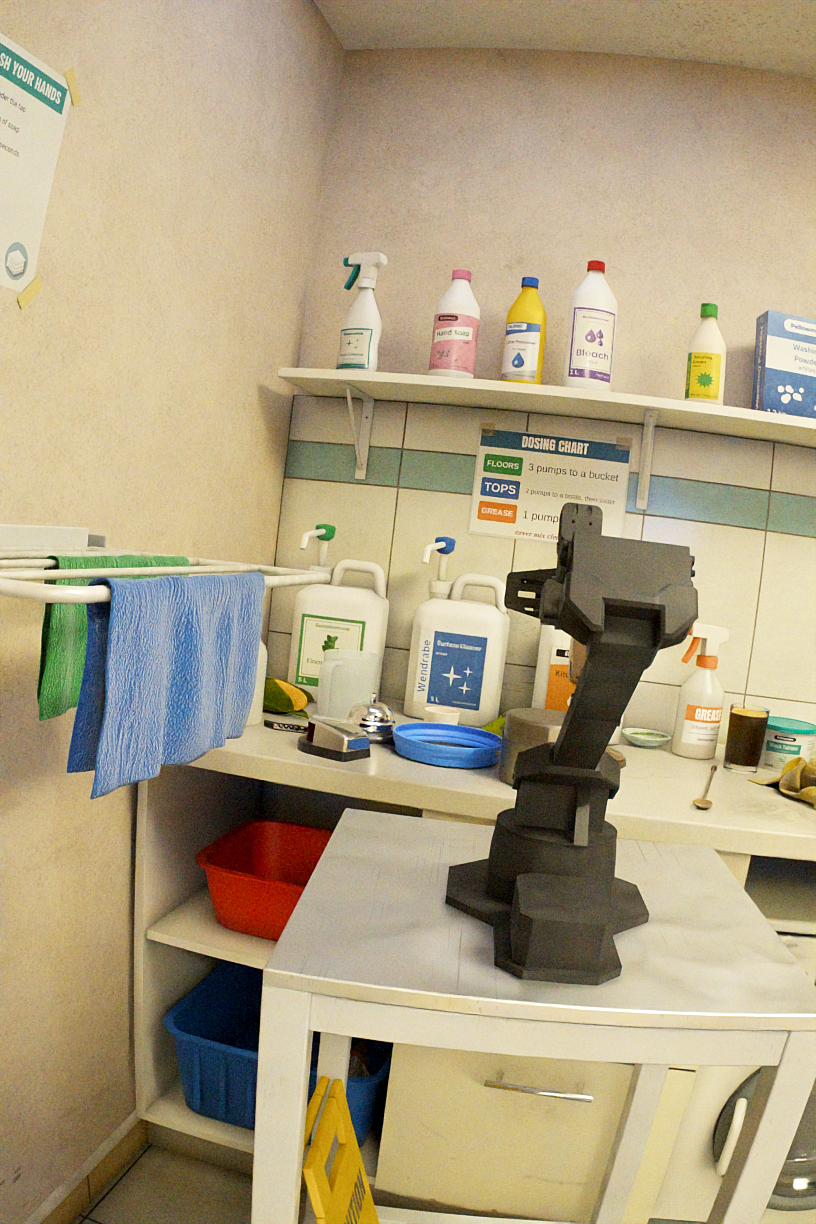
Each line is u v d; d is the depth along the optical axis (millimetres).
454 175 1846
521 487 1851
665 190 1748
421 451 1894
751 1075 1319
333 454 1936
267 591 1967
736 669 1778
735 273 1730
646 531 1803
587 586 649
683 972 758
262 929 1515
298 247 1840
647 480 1791
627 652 655
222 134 1414
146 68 1139
